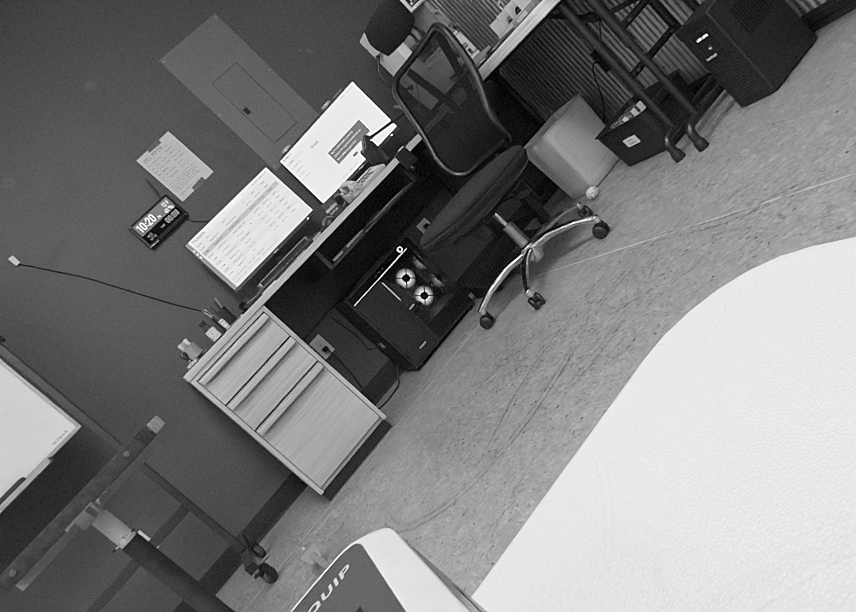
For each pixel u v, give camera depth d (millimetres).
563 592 206
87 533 3108
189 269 3376
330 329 3554
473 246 3855
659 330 1750
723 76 2474
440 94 2994
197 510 2804
